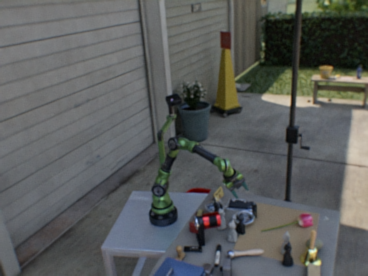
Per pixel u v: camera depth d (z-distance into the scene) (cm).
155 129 459.4
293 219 183.9
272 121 518.4
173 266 145.0
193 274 140.3
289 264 152.6
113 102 381.4
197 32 501.8
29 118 283.5
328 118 515.8
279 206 195.5
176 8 438.4
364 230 281.7
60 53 305.0
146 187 364.8
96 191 363.5
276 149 429.7
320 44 802.4
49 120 302.6
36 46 281.6
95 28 341.3
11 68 263.5
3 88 259.5
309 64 832.3
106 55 360.9
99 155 367.1
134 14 396.5
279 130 484.9
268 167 388.6
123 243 186.1
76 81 326.4
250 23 814.3
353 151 412.1
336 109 549.7
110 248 183.4
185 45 471.7
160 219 196.3
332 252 159.9
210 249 166.6
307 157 405.1
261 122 517.4
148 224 200.0
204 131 460.8
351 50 781.9
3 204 270.9
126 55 391.8
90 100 347.7
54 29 296.0
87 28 331.4
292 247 164.4
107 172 385.2
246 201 199.6
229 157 417.4
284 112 551.5
